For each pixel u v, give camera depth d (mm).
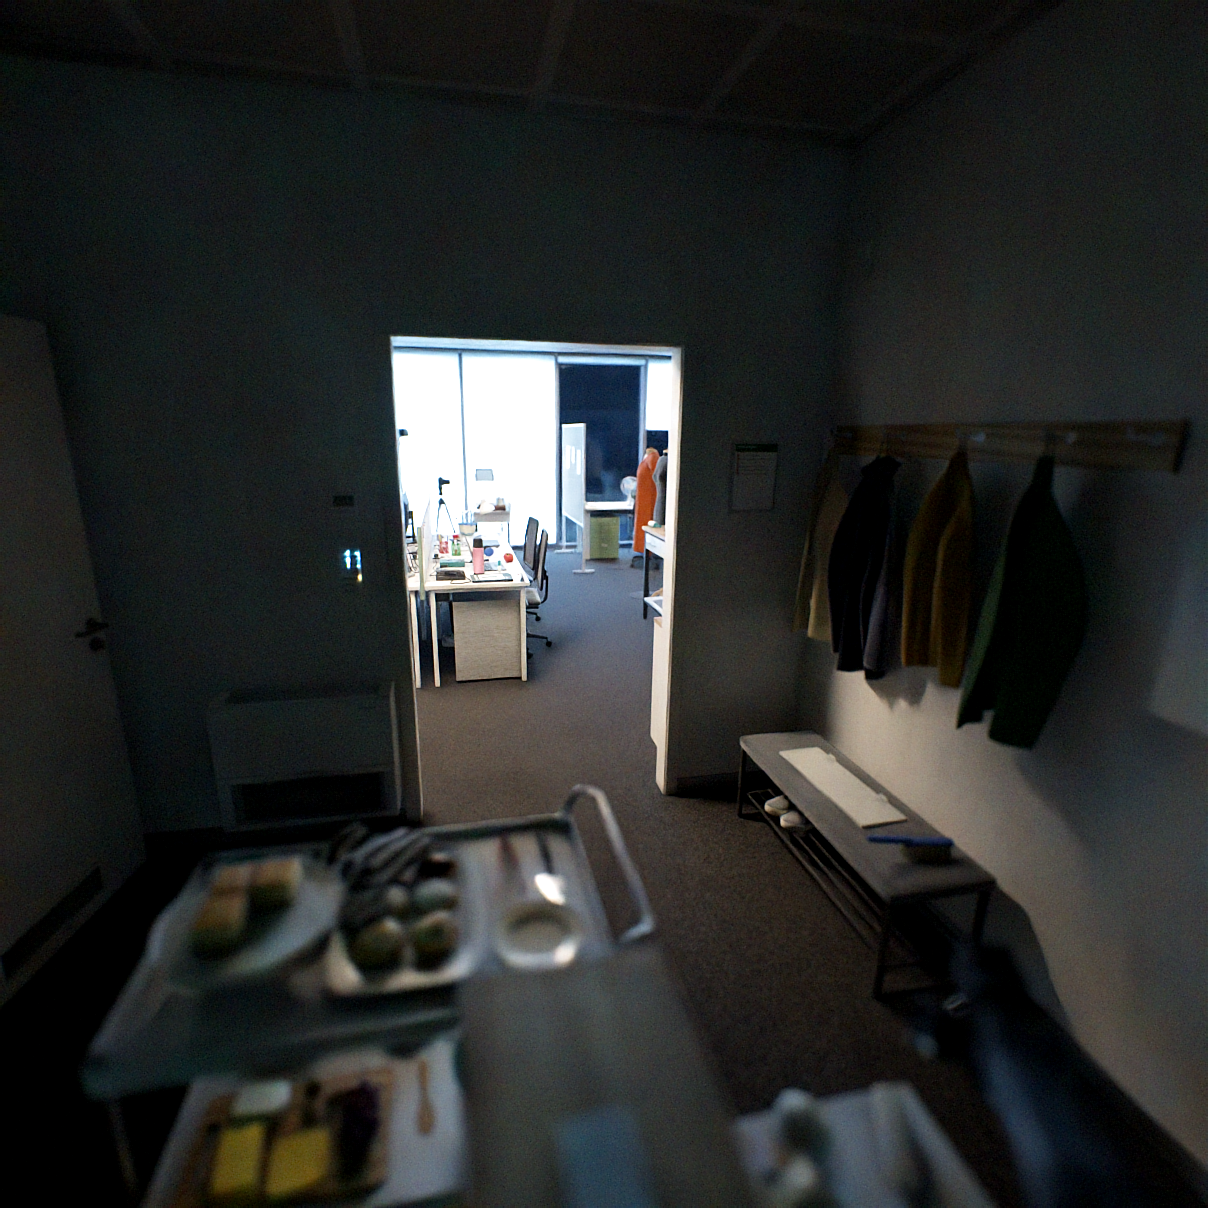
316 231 2343
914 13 1811
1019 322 1926
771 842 2873
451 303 2494
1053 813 1889
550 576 8182
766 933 2348
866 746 2750
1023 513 1787
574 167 2464
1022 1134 545
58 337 2262
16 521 2061
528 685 4637
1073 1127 546
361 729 2637
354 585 2671
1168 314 1530
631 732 3921
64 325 2257
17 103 2085
